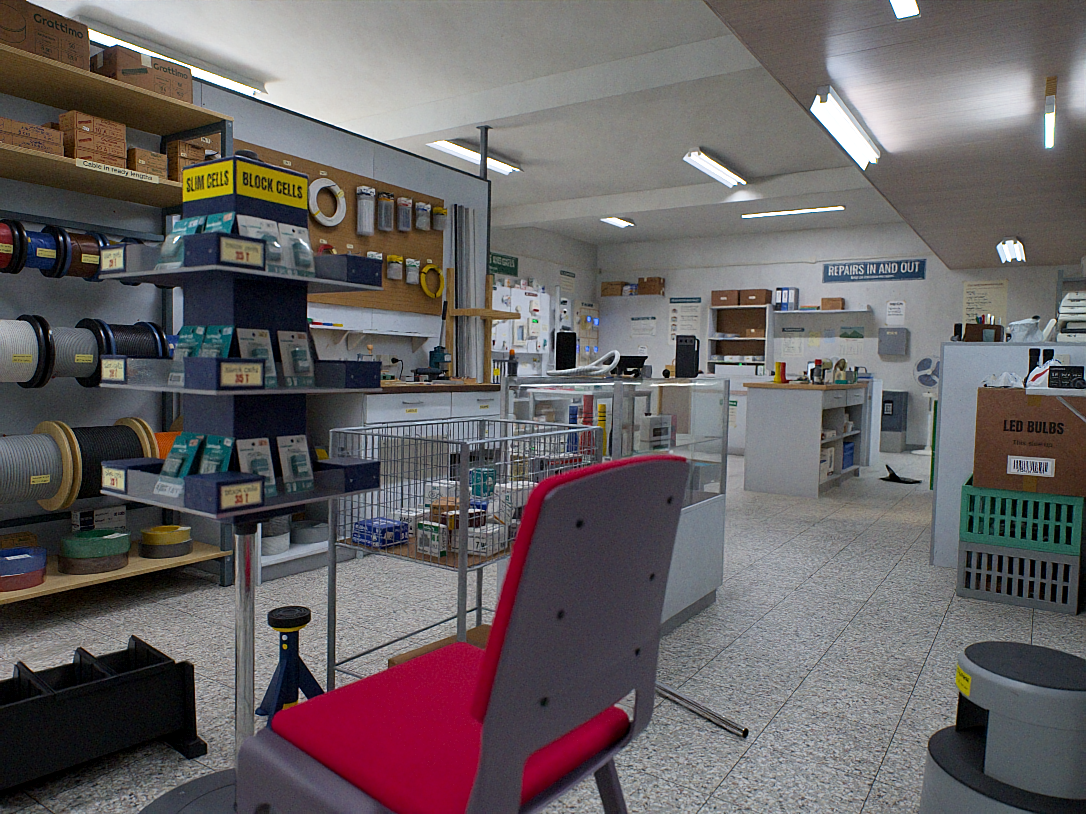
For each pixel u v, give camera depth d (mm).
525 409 9862
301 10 4178
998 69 3191
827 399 5918
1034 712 1395
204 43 4649
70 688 1687
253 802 1083
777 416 6030
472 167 7447
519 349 10168
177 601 3057
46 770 1667
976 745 1563
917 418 9591
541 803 1029
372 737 1075
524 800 1018
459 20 4254
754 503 5607
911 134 4088
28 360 2681
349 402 3786
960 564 3373
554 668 939
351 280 1510
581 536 910
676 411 9152
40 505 3105
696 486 5372
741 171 7358
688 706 2187
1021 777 1405
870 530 4747
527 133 6308
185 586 3259
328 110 5845
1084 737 1374
